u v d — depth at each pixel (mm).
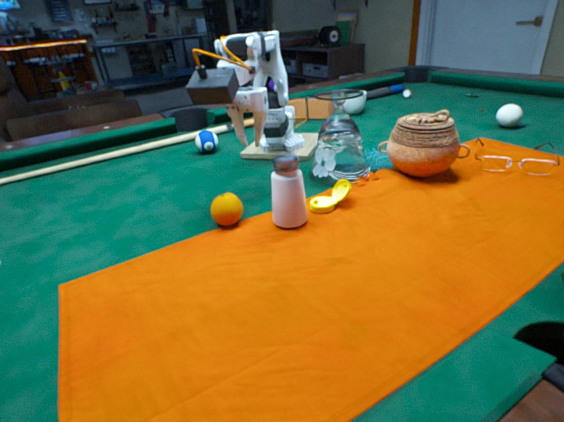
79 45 6369
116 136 987
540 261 430
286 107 848
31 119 2217
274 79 715
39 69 6204
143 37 7943
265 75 716
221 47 550
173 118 1083
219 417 291
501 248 458
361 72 3498
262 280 440
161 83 7849
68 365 348
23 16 6844
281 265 464
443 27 2812
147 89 7217
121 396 314
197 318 391
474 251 457
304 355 338
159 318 396
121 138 1002
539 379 252
